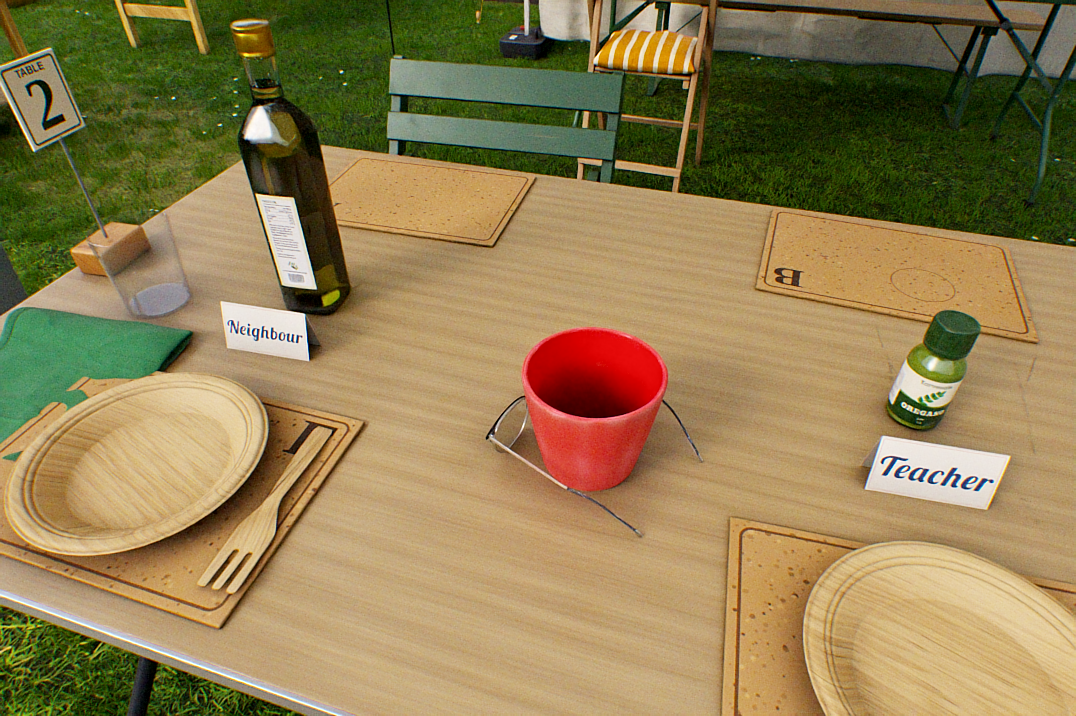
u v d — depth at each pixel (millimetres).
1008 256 796
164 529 475
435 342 678
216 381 594
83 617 452
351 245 824
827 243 819
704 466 553
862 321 705
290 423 585
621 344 536
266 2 4823
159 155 2781
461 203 900
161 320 707
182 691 1136
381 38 4187
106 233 774
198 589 463
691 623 448
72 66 3716
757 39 3554
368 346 673
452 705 408
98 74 3605
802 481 541
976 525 508
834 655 411
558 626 447
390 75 1201
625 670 424
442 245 824
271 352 662
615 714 404
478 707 407
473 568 480
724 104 3289
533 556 488
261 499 522
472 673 423
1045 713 398
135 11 3895
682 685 417
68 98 702
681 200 915
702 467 552
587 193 931
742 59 3811
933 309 714
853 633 435
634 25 3755
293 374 641
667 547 493
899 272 770
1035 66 2377
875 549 462
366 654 432
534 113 3124
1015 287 746
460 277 769
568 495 530
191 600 456
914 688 410
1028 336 679
